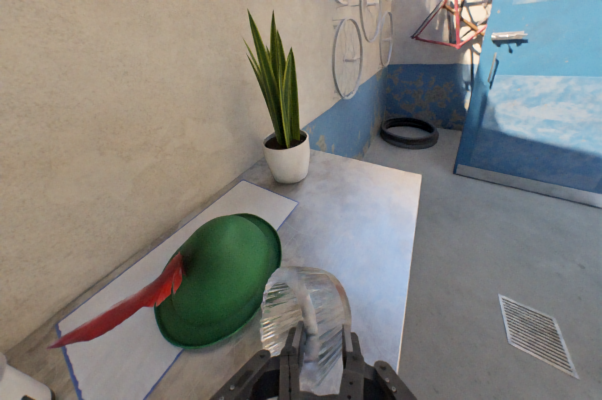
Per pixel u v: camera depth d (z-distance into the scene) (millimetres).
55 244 355
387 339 294
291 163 578
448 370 792
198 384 270
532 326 883
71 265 376
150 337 318
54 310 364
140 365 290
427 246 1244
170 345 307
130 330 328
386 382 126
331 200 549
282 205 547
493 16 1297
